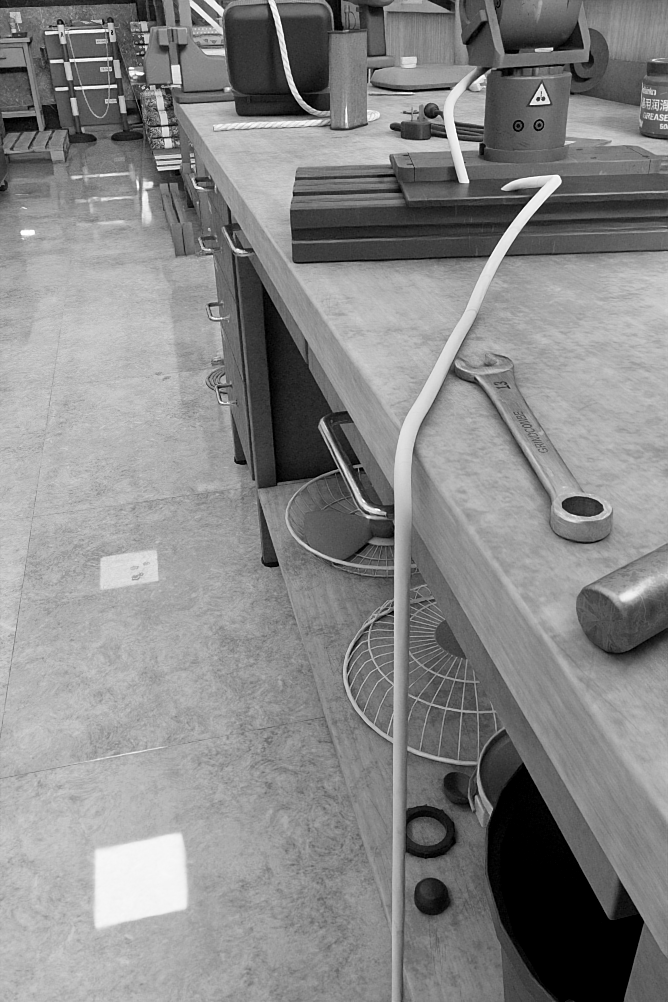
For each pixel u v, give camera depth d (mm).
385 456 419
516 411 384
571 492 319
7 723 1419
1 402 2566
